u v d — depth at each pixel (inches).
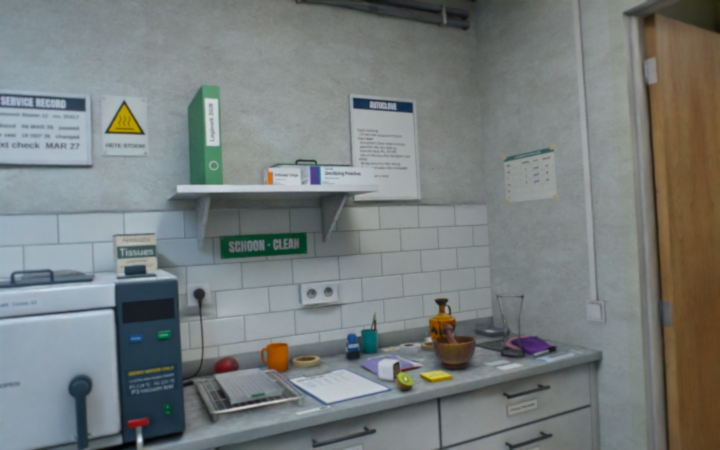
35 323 43.16
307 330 79.54
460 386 62.71
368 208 85.15
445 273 91.71
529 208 86.80
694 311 71.71
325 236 80.05
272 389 59.89
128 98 69.06
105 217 67.28
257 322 76.04
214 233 73.67
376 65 87.06
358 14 85.85
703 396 72.14
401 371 69.11
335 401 57.81
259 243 76.40
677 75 71.91
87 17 67.22
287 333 78.07
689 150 72.68
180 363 48.93
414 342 87.44
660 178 70.00
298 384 65.07
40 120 63.98
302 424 53.37
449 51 94.22
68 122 65.41
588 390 74.18
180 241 71.50
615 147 71.53
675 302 69.34
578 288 78.23
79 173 66.22
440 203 91.64
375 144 85.86
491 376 65.00
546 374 70.47
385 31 88.13
